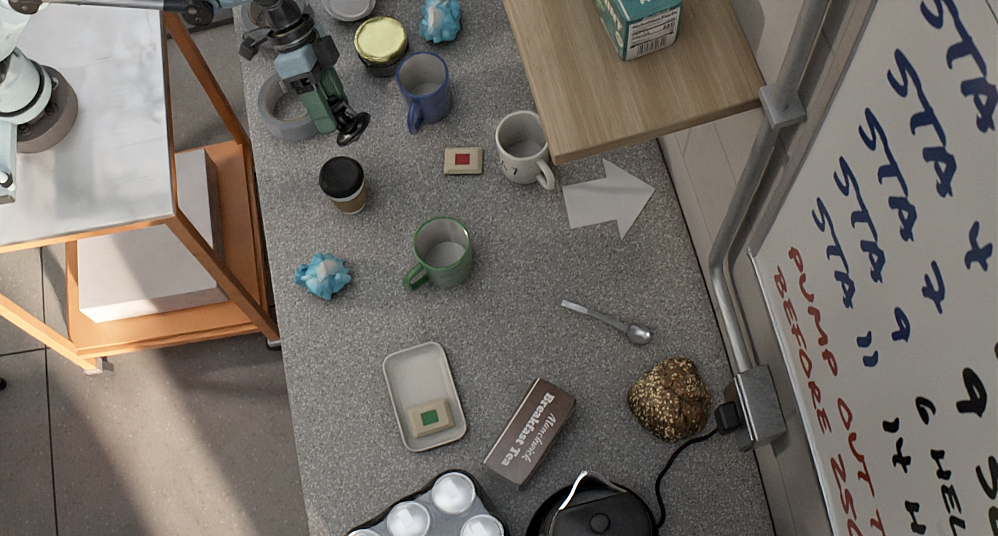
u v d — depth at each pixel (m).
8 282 2.667
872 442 0.744
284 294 1.516
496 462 1.226
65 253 2.446
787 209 0.908
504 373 1.361
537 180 1.503
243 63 1.764
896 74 0.618
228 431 2.299
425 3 1.734
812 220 0.841
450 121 1.602
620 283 1.385
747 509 1.155
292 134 1.636
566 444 1.281
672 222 1.410
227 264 2.306
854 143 0.715
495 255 1.462
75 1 1.427
